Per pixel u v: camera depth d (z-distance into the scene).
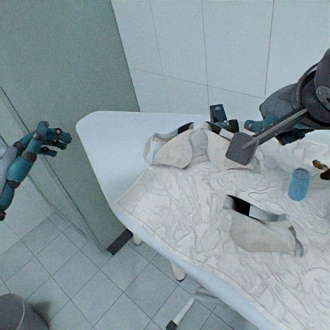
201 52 0.830
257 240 0.423
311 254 0.433
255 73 0.751
